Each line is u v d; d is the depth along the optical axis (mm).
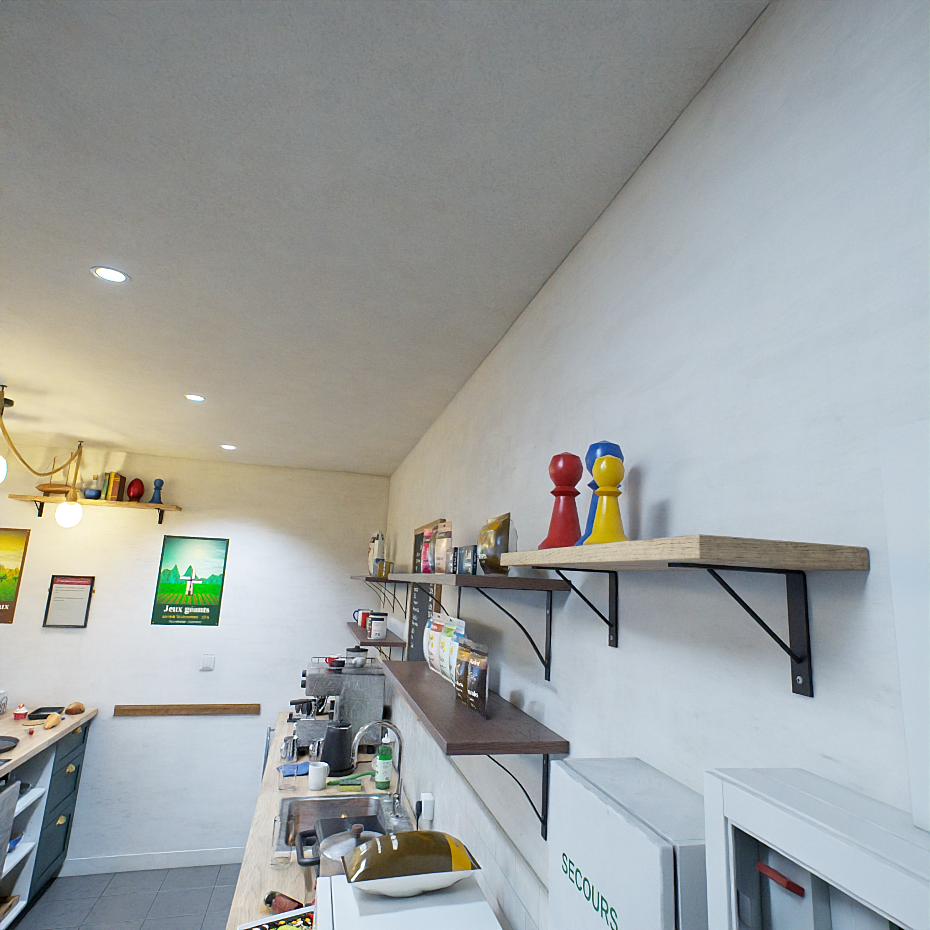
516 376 1742
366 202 1268
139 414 3160
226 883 3773
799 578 657
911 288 570
